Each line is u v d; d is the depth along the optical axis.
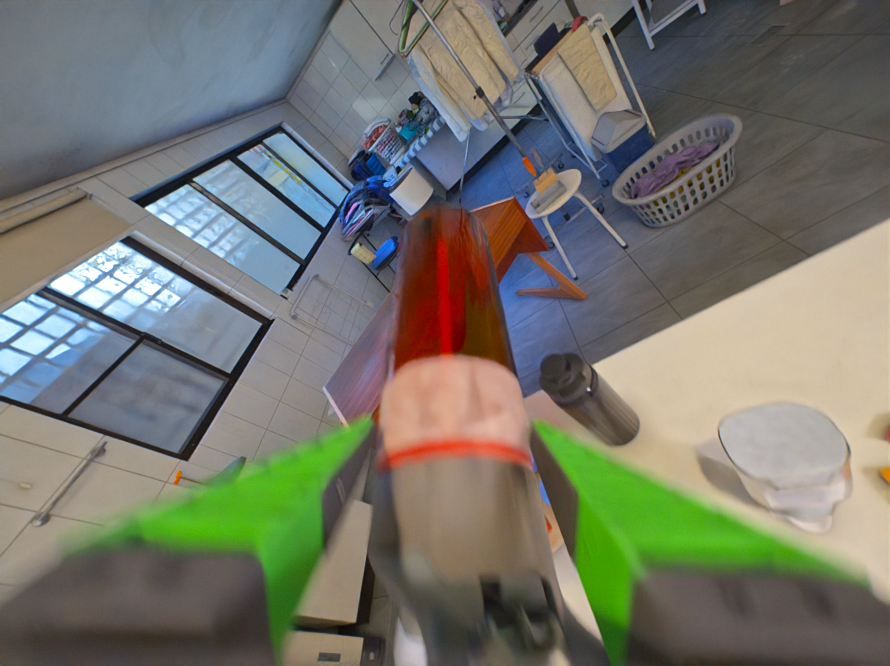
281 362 2.222
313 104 4.283
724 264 1.311
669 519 0.075
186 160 2.508
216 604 0.051
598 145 1.782
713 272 1.324
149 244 2.011
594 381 0.422
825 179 1.219
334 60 3.982
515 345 1.927
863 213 1.076
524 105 3.862
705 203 1.527
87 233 1.733
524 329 1.950
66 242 1.643
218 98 2.697
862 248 0.423
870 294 0.393
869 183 1.112
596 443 0.526
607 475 0.093
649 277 1.529
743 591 0.052
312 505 0.081
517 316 2.066
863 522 0.308
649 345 0.554
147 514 0.072
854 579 0.055
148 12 1.537
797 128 1.417
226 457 1.696
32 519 1.156
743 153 1.543
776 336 0.436
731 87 1.849
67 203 1.715
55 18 1.205
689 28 2.549
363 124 4.432
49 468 1.245
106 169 1.994
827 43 1.553
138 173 2.152
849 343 0.383
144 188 2.129
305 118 4.388
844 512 0.319
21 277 1.450
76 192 1.760
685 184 1.440
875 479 0.317
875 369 0.357
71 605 0.050
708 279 1.323
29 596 0.051
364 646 1.376
